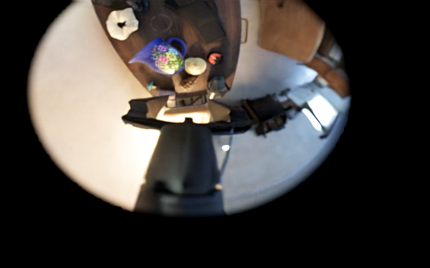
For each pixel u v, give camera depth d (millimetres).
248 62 814
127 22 111
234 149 1096
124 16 96
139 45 191
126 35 145
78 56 97
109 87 227
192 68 253
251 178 464
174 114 439
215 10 114
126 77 331
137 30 149
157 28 157
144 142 309
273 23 256
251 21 395
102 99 188
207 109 437
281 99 1672
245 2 236
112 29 114
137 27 139
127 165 145
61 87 60
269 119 915
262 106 1323
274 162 548
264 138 1066
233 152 1049
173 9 111
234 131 77
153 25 147
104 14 70
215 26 155
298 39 166
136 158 205
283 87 1397
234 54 244
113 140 167
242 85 1177
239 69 905
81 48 99
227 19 140
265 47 495
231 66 289
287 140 776
